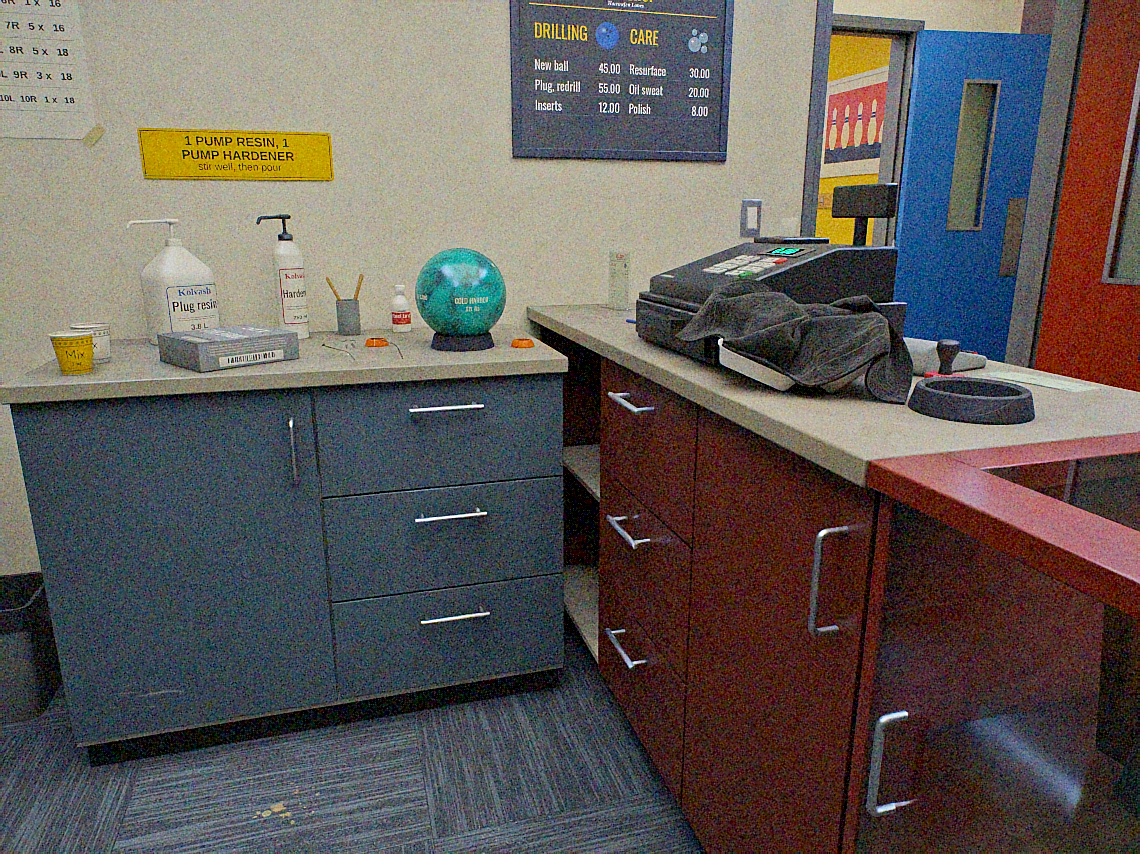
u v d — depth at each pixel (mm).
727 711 1250
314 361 1690
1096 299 2639
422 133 2105
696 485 1300
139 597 1625
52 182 1896
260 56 1954
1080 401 1089
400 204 2135
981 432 932
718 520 1230
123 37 1864
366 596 1766
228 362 1603
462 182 2166
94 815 1614
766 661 1116
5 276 1918
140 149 1928
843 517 914
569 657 2192
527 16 2100
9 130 1845
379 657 1812
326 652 1772
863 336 1081
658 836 1556
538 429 1782
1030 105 3901
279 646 1737
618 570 1725
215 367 1584
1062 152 2748
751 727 1175
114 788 1690
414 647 1831
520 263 2268
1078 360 2718
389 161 2099
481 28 2081
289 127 2011
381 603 1780
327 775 1729
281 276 1950
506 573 1851
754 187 2414
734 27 2272
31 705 1912
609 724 1901
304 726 1876
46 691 1964
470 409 1683
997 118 3891
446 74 2085
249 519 1649
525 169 2205
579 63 2169
